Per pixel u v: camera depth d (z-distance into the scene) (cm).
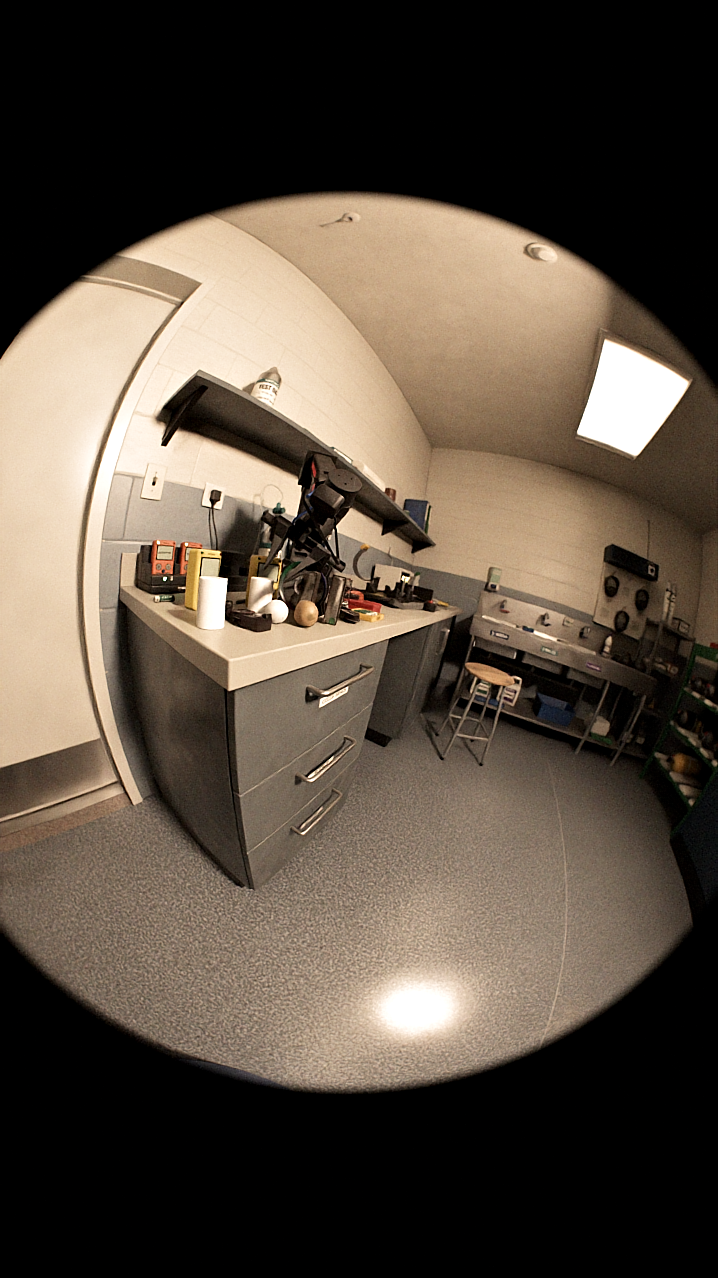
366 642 56.0
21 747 34.9
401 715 144.7
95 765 65.2
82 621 55.2
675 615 113.4
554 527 184.7
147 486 52.5
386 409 138.2
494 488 209.1
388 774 129.5
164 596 45.9
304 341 64.4
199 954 26.3
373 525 174.7
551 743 173.0
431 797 114.5
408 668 138.9
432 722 192.8
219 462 69.7
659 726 129.0
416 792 117.6
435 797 114.6
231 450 71.1
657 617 129.8
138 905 32.5
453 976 26.2
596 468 129.1
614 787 105.4
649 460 67.4
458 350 80.7
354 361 93.7
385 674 146.6
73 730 56.9
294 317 51.4
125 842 51.9
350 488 38.0
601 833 70.7
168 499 60.7
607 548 150.9
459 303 40.7
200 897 46.3
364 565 180.8
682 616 106.8
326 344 73.6
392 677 144.6
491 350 69.6
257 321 43.0
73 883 23.4
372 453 144.1
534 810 101.0
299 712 44.5
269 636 37.2
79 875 27.9
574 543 176.2
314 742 52.9
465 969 27.9
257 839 43.4
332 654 44.9
